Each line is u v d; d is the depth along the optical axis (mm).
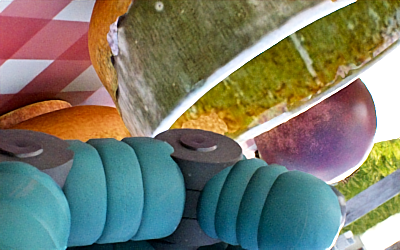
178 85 287
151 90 295
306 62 393
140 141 137
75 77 432
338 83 387
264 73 395
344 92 565
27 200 113
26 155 125
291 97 392
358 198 6416
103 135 407
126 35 298
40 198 116
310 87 391
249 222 132
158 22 289
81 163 128
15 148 126
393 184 6284
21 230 106
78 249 142
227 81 392
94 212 128
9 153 125
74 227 128
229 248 145
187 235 138
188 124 376
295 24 274
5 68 381
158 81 292
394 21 365
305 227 130
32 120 409
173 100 289
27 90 415
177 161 134
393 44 370
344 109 561
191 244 138
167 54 288
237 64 277
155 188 131
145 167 132
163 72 290
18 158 125
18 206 111
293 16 274
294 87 392
